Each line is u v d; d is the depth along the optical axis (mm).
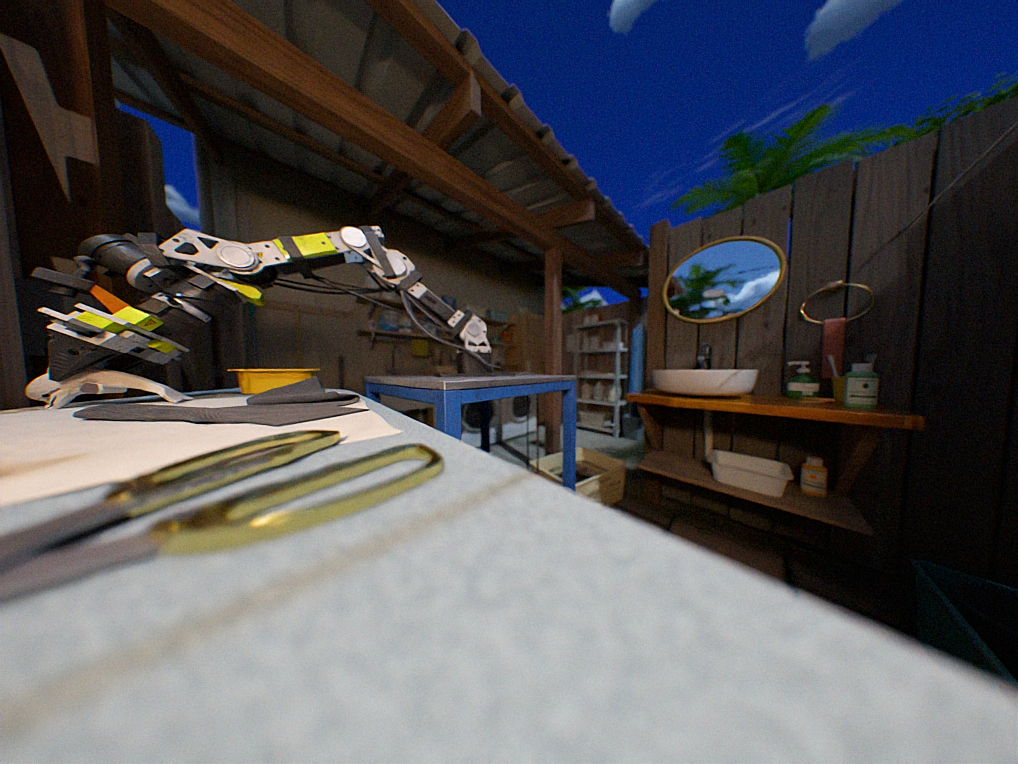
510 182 1390
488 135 1064
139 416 210
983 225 675
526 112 913
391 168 1492
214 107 1231
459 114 826
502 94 883
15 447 141
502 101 873
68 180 459
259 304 422
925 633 634
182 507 78
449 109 878
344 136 815
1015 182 643
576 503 80
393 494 83
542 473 1338
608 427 2788
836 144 8287
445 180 1007
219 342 1523
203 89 1083
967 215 691
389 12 651
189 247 352
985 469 687
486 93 832
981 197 676
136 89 1208
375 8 648
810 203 902
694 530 1135
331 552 59
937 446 739
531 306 3788
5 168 458
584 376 2962
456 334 586
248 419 208
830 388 886
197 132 1222
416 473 90
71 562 51
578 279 3229
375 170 1579
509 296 3444
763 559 960
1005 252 656
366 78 925
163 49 954
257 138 1479
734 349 1081
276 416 221
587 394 3059
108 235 312
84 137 468
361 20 711
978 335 687
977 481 696
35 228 440
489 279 3177
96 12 495
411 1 641
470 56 766
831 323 844
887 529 810
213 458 108
